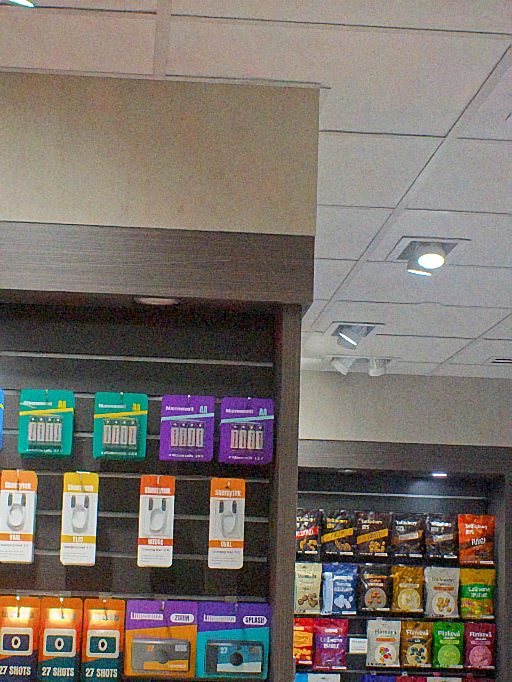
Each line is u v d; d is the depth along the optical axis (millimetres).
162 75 2978
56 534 3060
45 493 3070
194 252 2959
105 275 2939
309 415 6685
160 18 2686
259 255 2968
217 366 3136
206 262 2958
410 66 2903
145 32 2764
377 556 6818
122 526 3072
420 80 2978
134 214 2959
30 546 2927
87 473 2957
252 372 3140
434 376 6754
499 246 4313
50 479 3075
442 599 6754
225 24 2719
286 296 2960
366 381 6727
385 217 4031
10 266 2927
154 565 2968
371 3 2601
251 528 3092
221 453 2992
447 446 6725
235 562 2953
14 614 2903
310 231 2981
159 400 3117
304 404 6691
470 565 6984
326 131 3304
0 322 3116
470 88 3016
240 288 2956
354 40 2778
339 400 6705
